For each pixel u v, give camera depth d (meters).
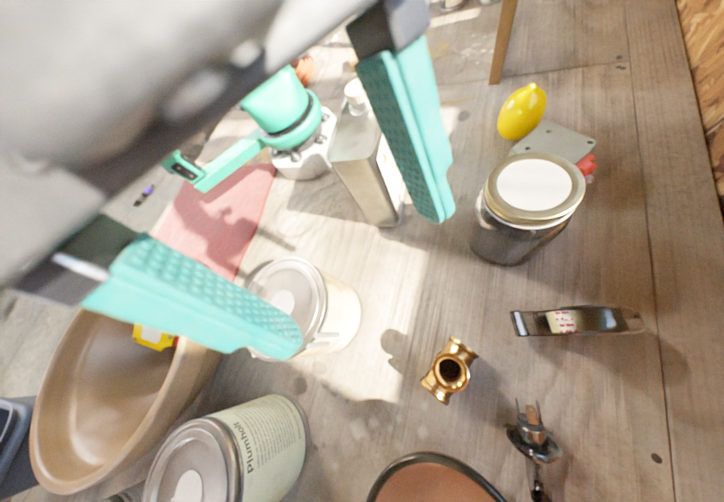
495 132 0.376
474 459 0.233
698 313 0.221
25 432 0.303
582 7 0.417
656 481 0.191
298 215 0.455
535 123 0.311
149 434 0.242
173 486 0.209
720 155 0.259
